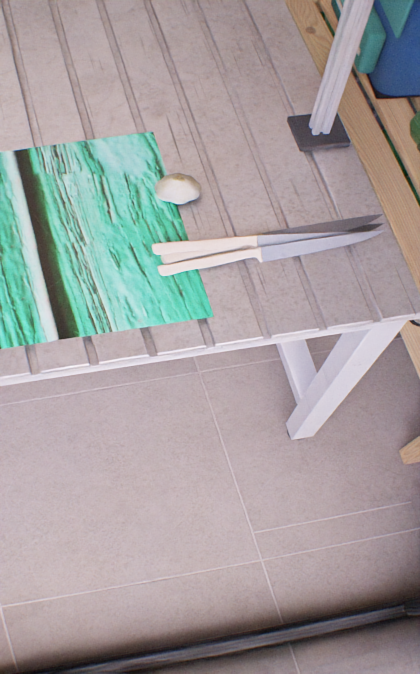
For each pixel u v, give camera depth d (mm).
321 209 1087
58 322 1012
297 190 1097
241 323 1022
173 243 1029
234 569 1676
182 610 1641
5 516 1697
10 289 1025
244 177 1101
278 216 1094
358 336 1154
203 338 1013
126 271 1041
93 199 1078
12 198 1074
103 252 1050
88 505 1713
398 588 1673
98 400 1799
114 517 1706
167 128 1126
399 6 1353
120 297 1027
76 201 1076
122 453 1758
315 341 1872
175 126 1128
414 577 1683
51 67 1160
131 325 1014
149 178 1094
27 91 1156
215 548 1691
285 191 1096
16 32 1183
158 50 1179
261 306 1033
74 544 1682
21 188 1080
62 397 1799
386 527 1721
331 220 1082
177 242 1030
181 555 1683
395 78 1525
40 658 1592
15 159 1097
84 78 1154
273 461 1765
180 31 1195
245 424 1793
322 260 1059
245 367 1842
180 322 1019
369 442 1789
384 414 1814
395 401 1826
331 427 1798
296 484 1748
